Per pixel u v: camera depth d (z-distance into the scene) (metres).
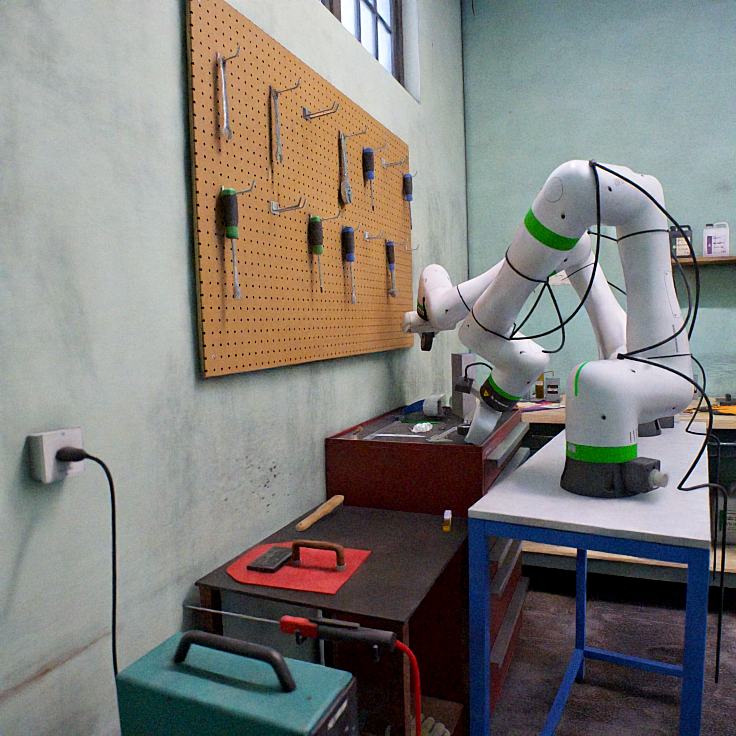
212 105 1.180
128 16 0.997
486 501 1.085
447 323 1.834
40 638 0.845
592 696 1.942
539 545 2.680
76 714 0.900
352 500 1.672
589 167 1.106
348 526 1.434
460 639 1.577
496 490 1.153
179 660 0.786
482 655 1.055
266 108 1.365
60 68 0.874
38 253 0.847
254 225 1.324
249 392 1.350
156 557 1.072
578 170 1.100
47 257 0.862
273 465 1.444
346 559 1.221
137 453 1.031
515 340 1.415
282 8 1.469
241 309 1.280
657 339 1.166
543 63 3.046
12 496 0.809
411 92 2.530
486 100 3.180
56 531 0.875
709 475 2.899
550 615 2.510
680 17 2.772
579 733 1.764
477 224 3.259
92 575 0.936
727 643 2.208
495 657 1.615
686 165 2.825
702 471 1.227
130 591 1.012
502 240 3.213
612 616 2.473
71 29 0.890
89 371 0.935
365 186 1.905
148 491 1.055
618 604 2.576
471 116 3.220
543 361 1.407
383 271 2.052
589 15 2.935
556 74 3.026
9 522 0.804
